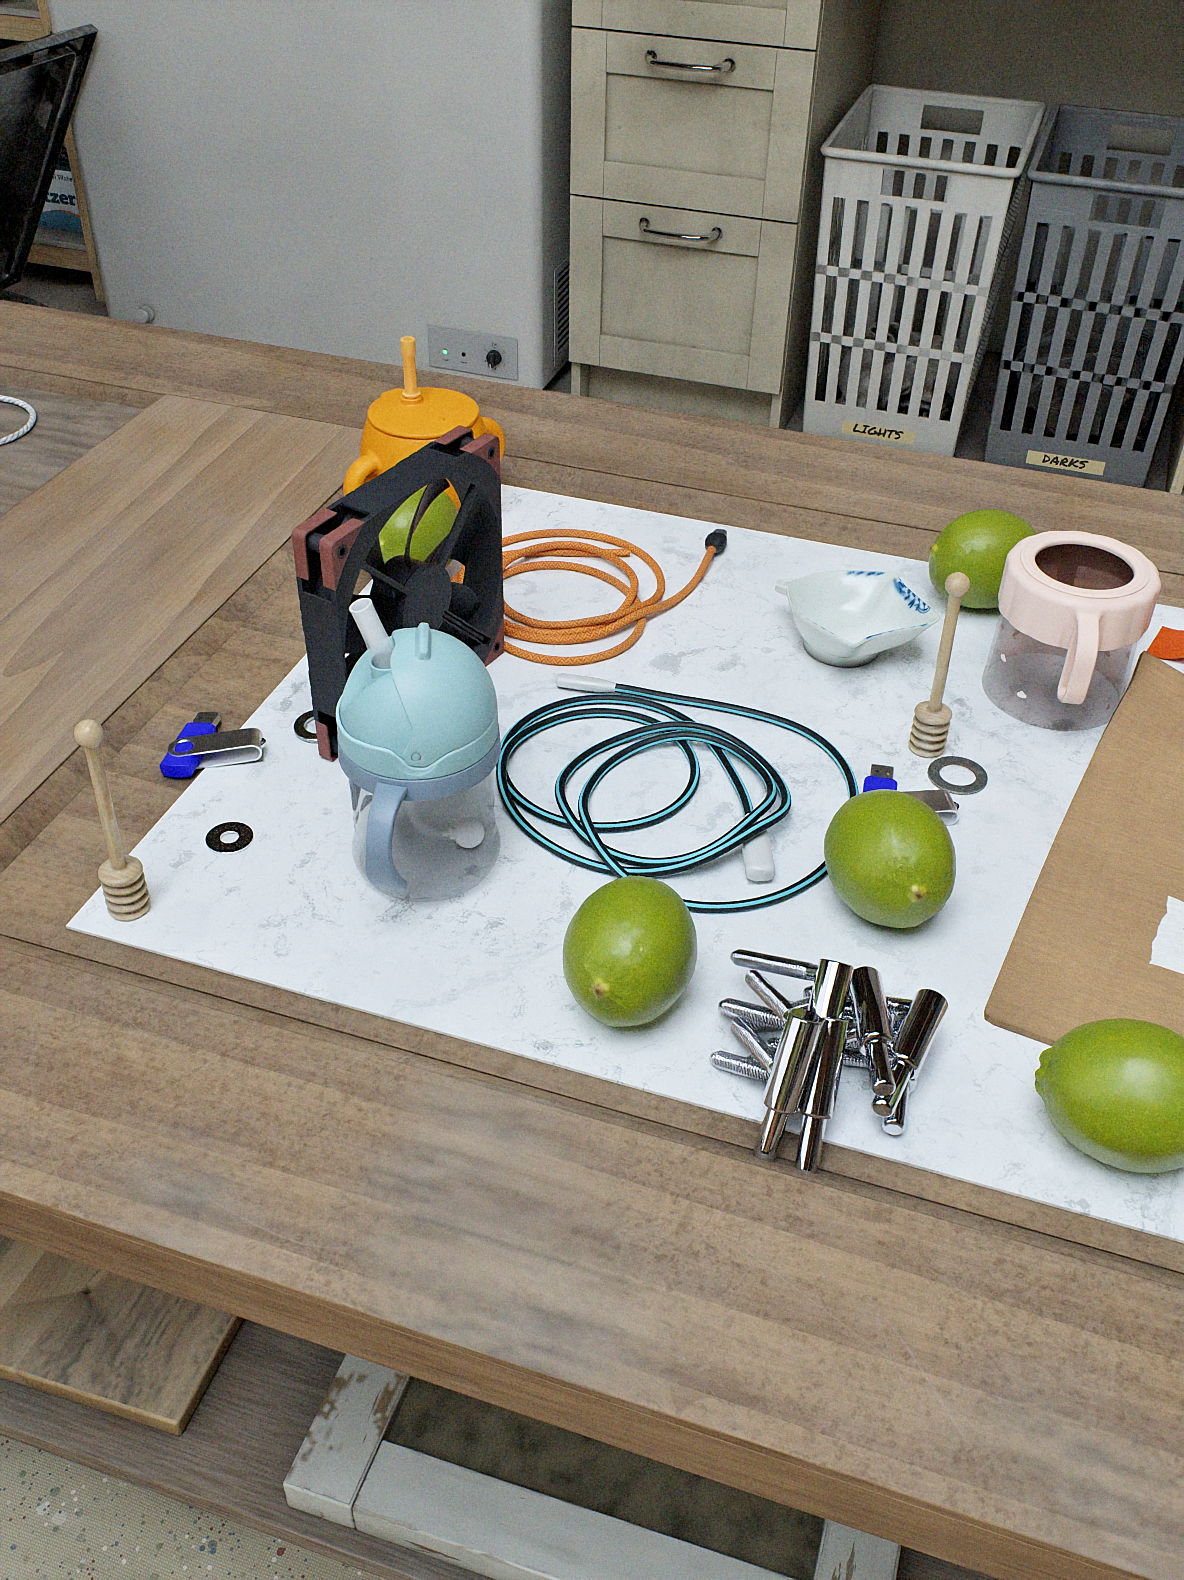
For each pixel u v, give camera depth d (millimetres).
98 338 1207
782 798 767
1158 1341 535
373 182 2627
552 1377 522
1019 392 2512
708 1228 568
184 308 2916
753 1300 545
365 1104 611
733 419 2758
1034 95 2729
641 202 2499
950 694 857
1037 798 785
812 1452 501
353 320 2808
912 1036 616
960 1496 491
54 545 953
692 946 637
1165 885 728
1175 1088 562
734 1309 542
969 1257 560
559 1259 556
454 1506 930
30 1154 589
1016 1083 636
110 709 818
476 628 844
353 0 2446
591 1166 589
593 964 620
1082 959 688
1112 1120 569
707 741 804
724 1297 546
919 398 2576
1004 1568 498
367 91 2531
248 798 774
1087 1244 577
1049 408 2580
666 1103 627
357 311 2793
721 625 909
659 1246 562
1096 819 766
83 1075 620
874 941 701
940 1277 554
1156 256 2307
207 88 2623
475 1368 536
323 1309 547
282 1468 978
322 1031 649
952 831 763
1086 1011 663
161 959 686
